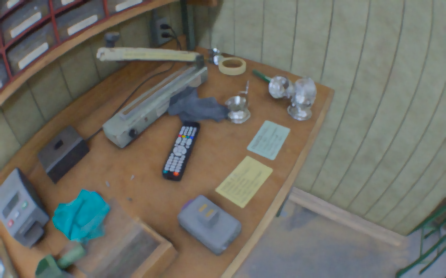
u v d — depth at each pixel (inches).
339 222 51.12
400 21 19.63
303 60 34.59
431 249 25.35
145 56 23.03
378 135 33.01
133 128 24.45
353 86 31.53
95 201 19.10
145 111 25.41
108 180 21.54
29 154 21.51
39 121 23.45
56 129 24.74
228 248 16.80
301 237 50.18
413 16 17.31
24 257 13.36
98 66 29.26
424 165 28.12
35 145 22.16
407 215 36.09
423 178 29.30
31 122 22.23
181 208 17.78
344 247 46.27
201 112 27.15
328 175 46.05
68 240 16.30
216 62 37.09
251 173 21.88
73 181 21.27
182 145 23.60
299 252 47.40
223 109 27.94
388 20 21.05
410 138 28.43
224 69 34.14
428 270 29.69
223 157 23.43
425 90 22.26
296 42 33.29
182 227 17.90
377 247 43.83
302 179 51.84
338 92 34.00
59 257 14.77
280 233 51.58
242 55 41.17
